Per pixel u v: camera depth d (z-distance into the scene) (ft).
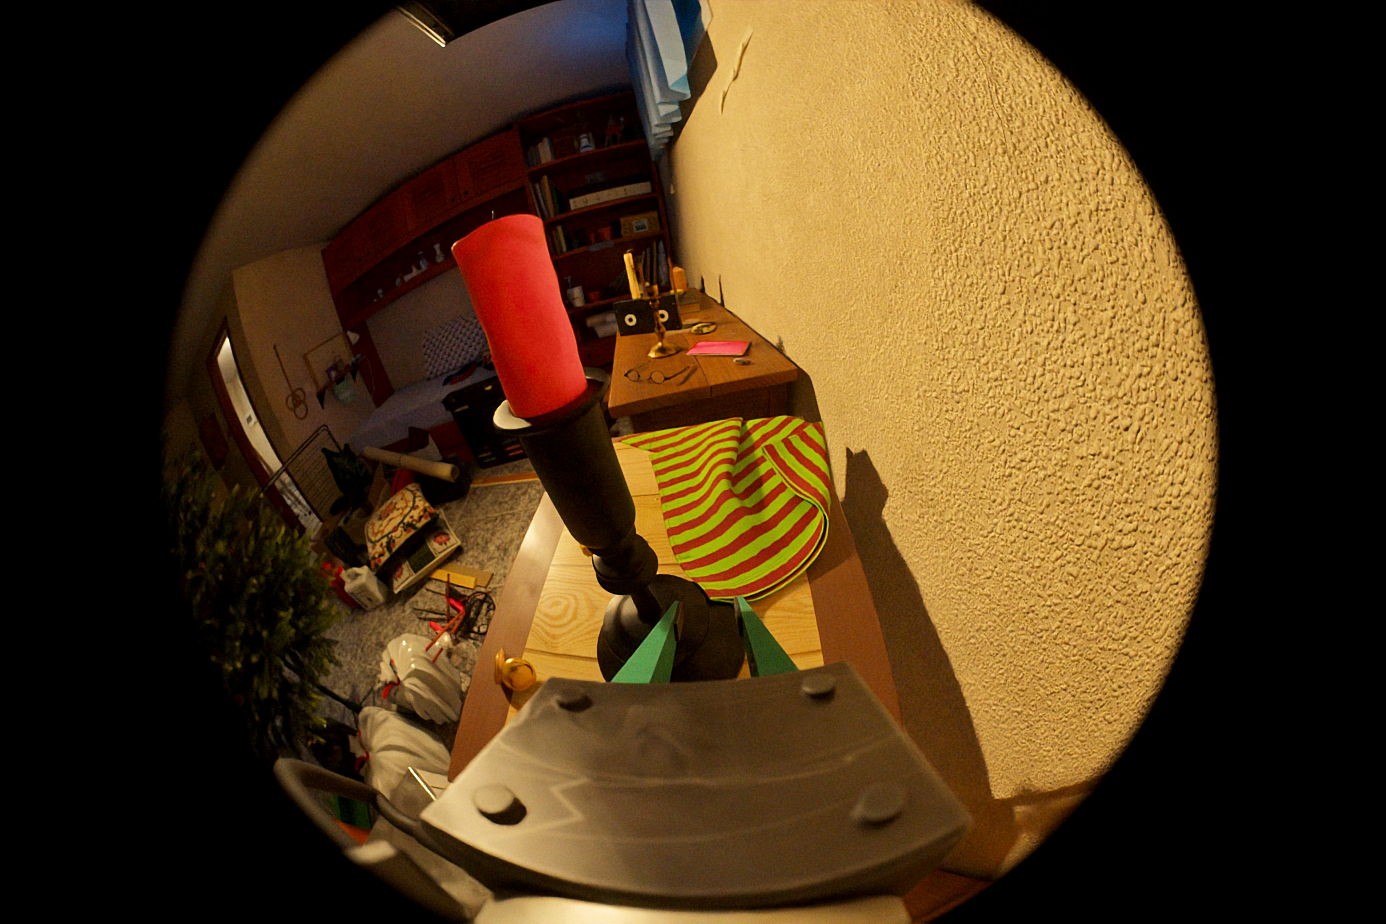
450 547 4.241
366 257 4.836
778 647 0.323
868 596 0.864
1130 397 0.175
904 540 1.052
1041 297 0.338
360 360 6.069
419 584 3.957
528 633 0.931
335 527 4.074
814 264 1.486
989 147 0.263
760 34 0.726
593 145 5.213
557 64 2.616
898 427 1.194
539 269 0.282
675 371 2.162
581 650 0.872
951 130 0.323
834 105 0.735
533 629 0.939
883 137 0.639
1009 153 0.225
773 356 2.143
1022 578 0.485
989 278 0.461
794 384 2.245
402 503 4.022
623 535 0.486
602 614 0.974
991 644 0.562
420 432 5.831
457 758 0.528
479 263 0.244
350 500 4.187
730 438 1.515
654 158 4.104
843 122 0.760
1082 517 0.313
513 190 5.219
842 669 0.165
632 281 3.255
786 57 0.736
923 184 0.613
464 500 5.587
